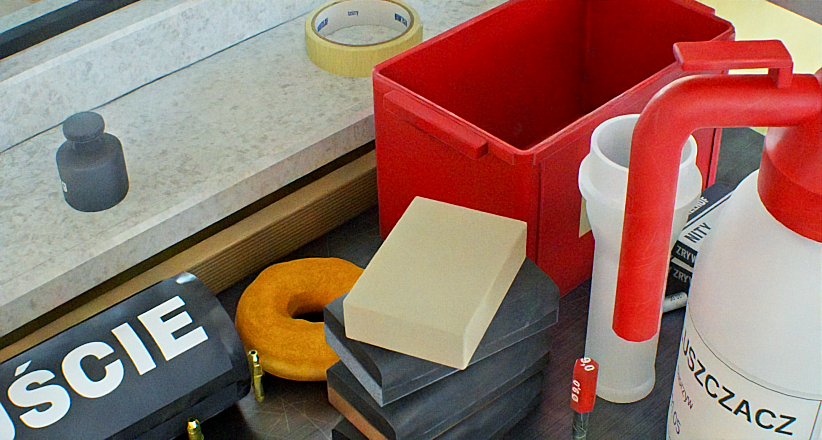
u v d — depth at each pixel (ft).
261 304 2.535
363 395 2.191
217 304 2.319
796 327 1.808
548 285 2.240
